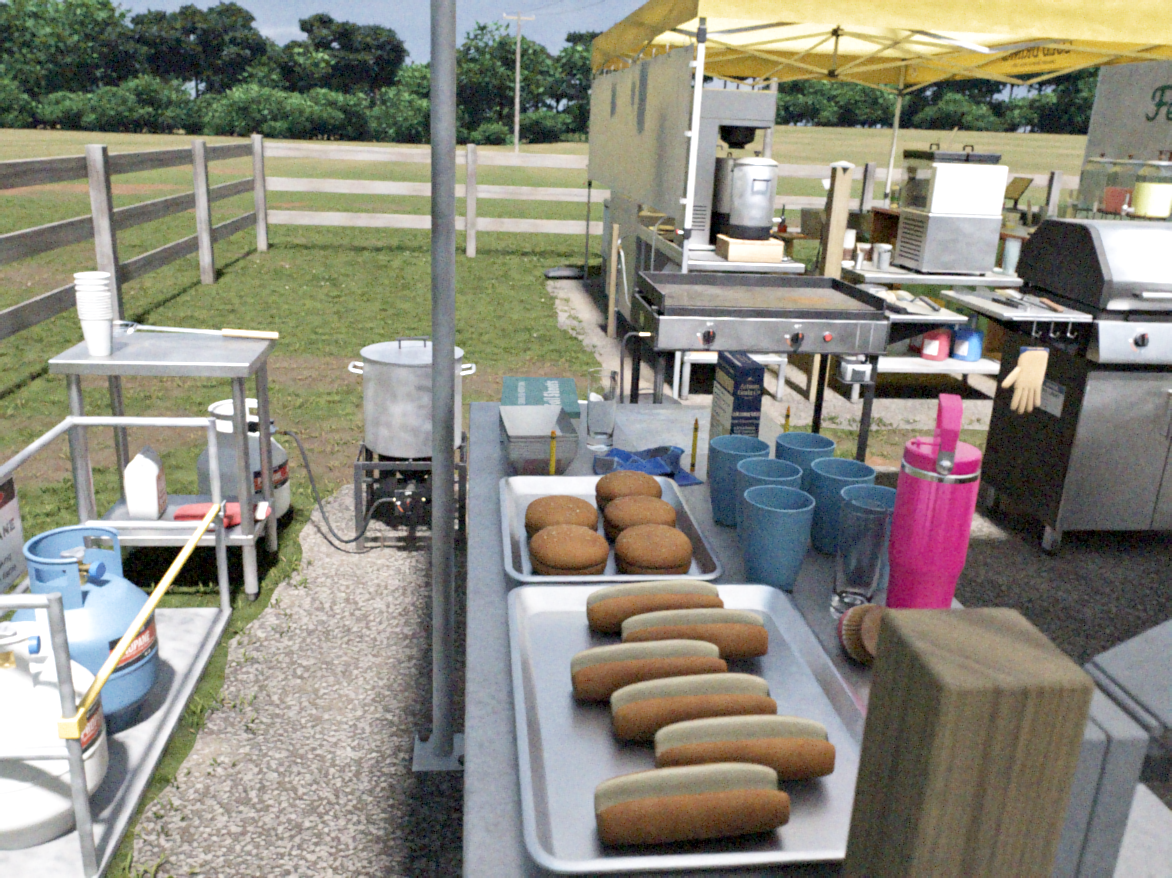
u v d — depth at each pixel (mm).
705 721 843
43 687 1869
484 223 10972
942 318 3284
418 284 8976
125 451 3121
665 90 5508
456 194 10843
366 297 8201
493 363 6122
